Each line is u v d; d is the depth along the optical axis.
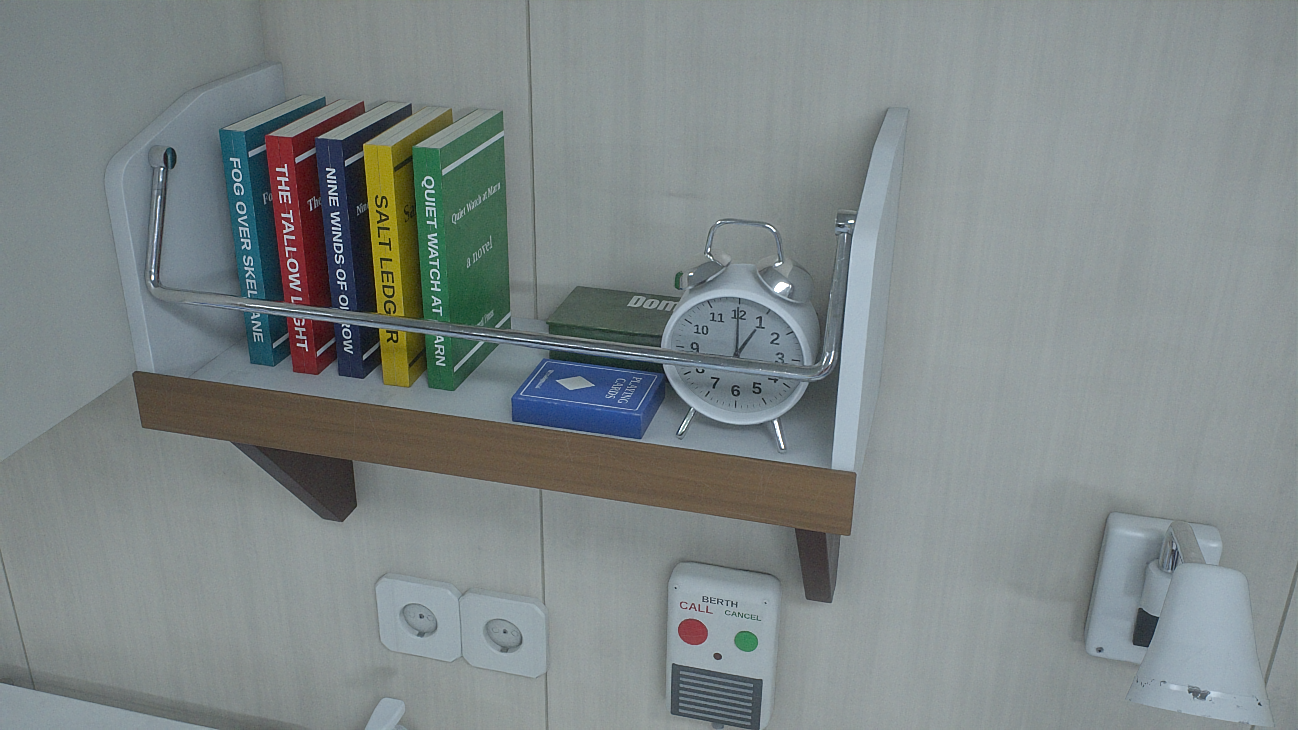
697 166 0.922
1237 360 0.877
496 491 1.093
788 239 0.927
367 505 1.138
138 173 0.822
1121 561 0.931
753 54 0.877
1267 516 0.918
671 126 0.914
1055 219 0.869
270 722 1.293
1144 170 0.840
